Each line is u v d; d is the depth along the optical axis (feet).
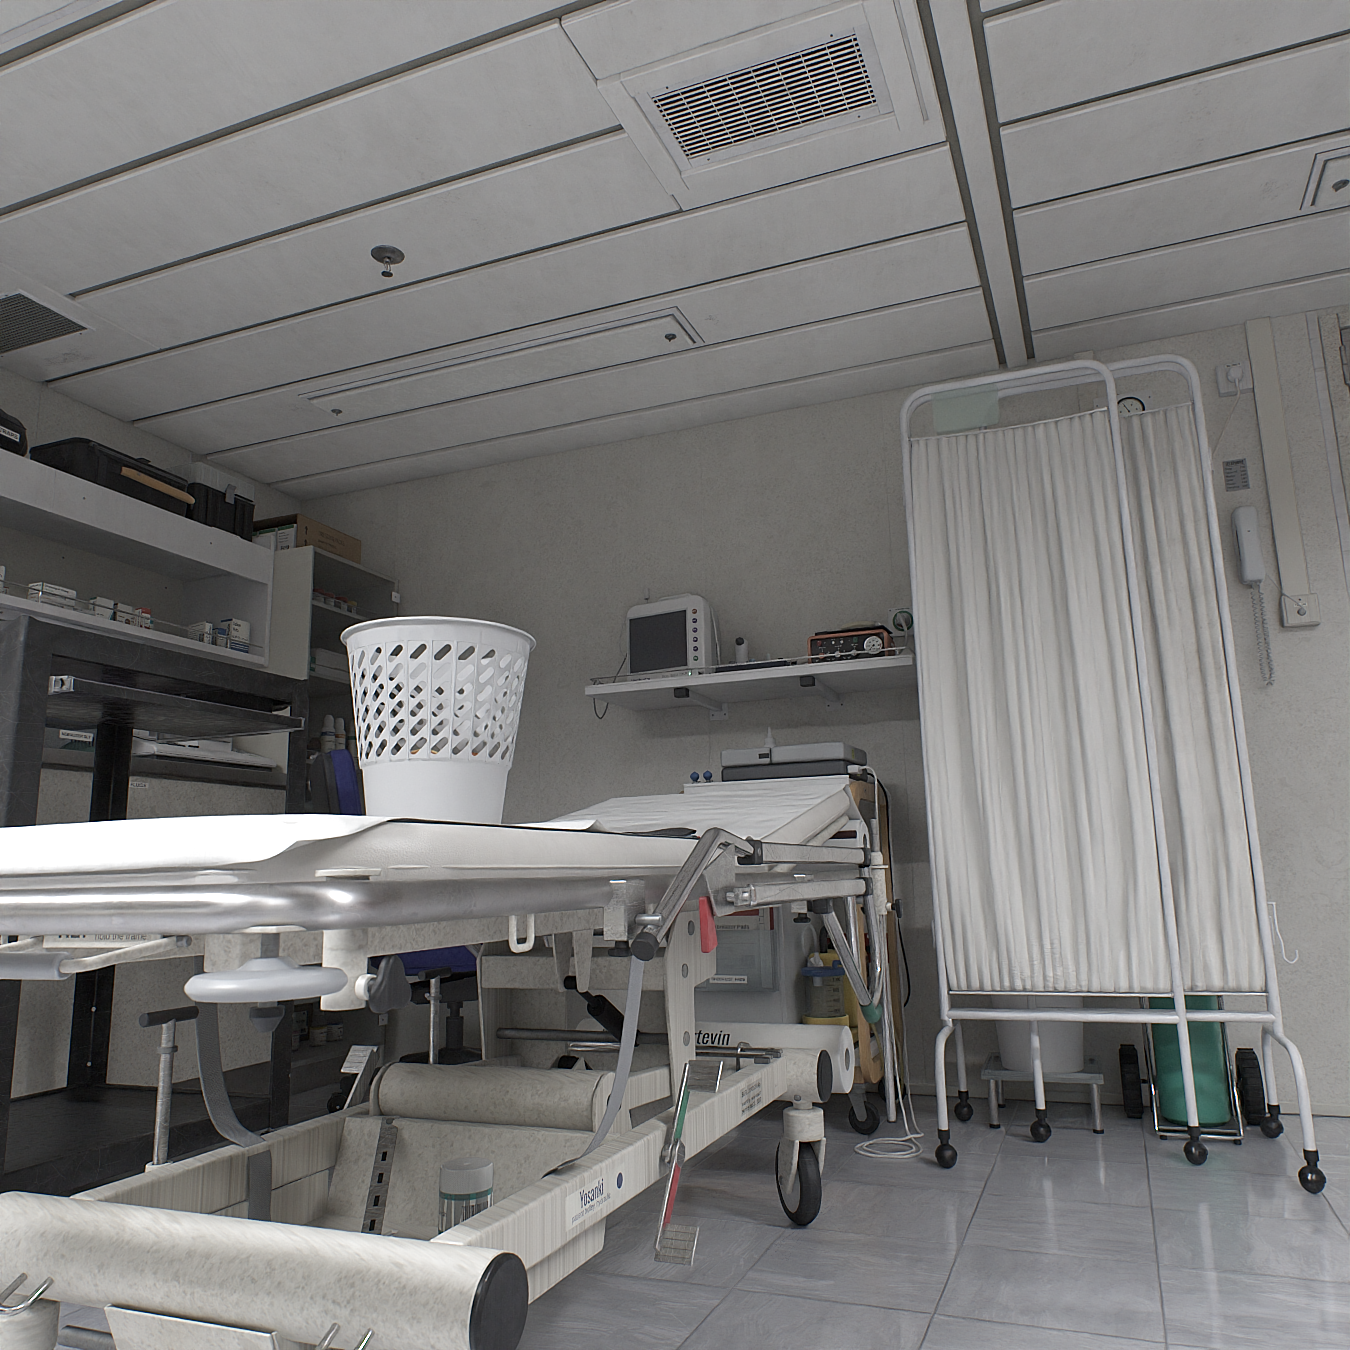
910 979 9.960
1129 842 7.822
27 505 8.902
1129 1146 7.790
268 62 6.444
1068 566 8.240
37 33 6.184
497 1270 2.931
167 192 7.625
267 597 11.377
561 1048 5.867
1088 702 8.020
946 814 8.244
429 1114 4.820
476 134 7.109
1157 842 7.731
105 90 6.637
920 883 10.077
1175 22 6.307
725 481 11.585
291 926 2.318
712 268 8.747
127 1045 8.709
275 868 2.720
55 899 2.479
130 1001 8.775
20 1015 7.893
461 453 12.405
